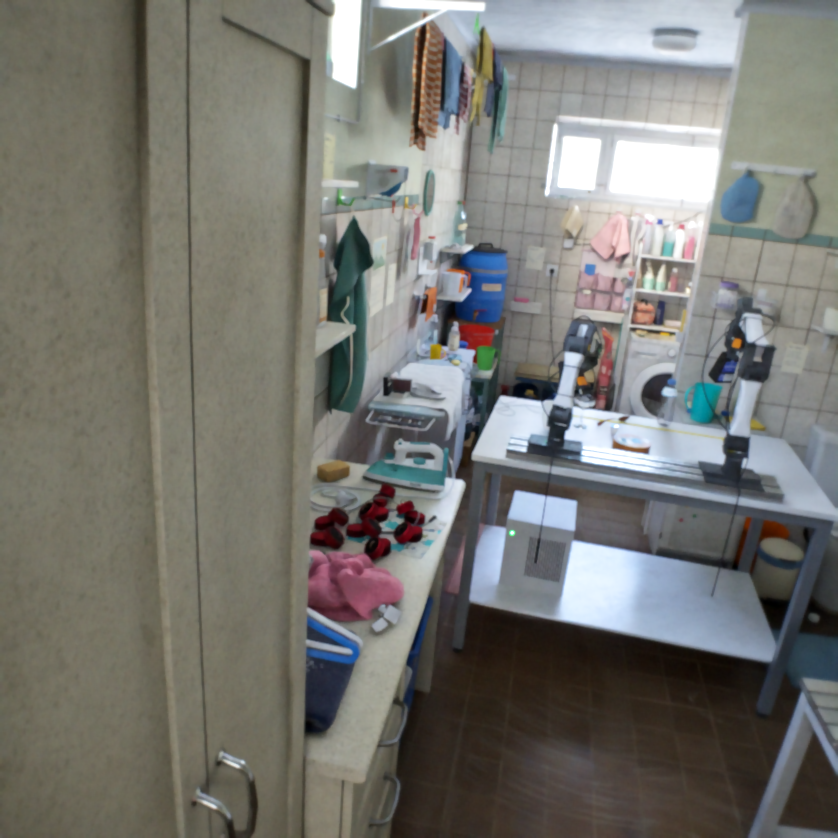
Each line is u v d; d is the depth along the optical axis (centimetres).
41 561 44.6
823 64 304.6
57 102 40.0
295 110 75.3
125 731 58.0
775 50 307.0
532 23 387.6
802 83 308.8
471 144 518.4
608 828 206.6
